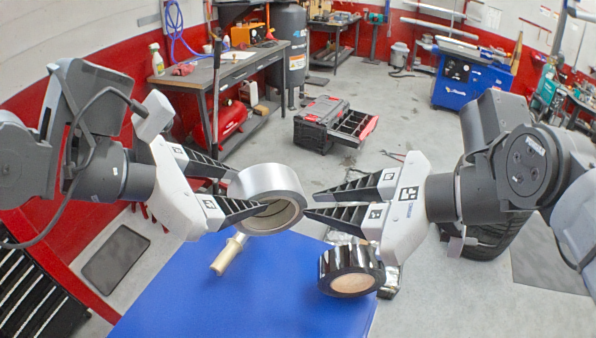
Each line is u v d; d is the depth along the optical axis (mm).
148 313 458
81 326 1112
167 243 1694
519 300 1251
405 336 1212
